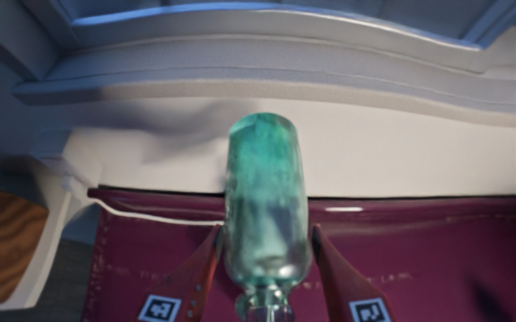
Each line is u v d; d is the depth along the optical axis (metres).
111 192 0.455
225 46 0.239
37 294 0.349
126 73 0.219
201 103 0.269
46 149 0.284
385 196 0.492
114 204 0.477
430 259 0.474
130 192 0.458
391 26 0.226
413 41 0.231
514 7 0.197
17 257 0.340
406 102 0.224
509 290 0.439
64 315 1.078
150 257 0.466
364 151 0.345
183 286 0.103
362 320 0.081
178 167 0.399
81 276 1.190
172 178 0.435
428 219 0.522
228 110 0.279
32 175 0.450
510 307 0.423
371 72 0.231
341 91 0.220
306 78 0.219
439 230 0.508
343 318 0.086
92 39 0.233
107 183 0.469
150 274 0.449
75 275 1.188
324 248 0.136
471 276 0.451
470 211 0.510
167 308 0.089
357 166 0.383
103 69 0.224
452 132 0.289
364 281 0.104
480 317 0.411
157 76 0.216
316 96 0.228
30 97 0.215
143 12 0.220
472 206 0.474
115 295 0.419
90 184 0.368
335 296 0.101
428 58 0.247
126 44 0.248
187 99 0.263
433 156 0.348
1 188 0.431
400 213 0.486
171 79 0.214
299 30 0.240
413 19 0.213
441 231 0.506
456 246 0.486
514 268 0.462
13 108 0.258
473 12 0.199
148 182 0.455
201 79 0.215
